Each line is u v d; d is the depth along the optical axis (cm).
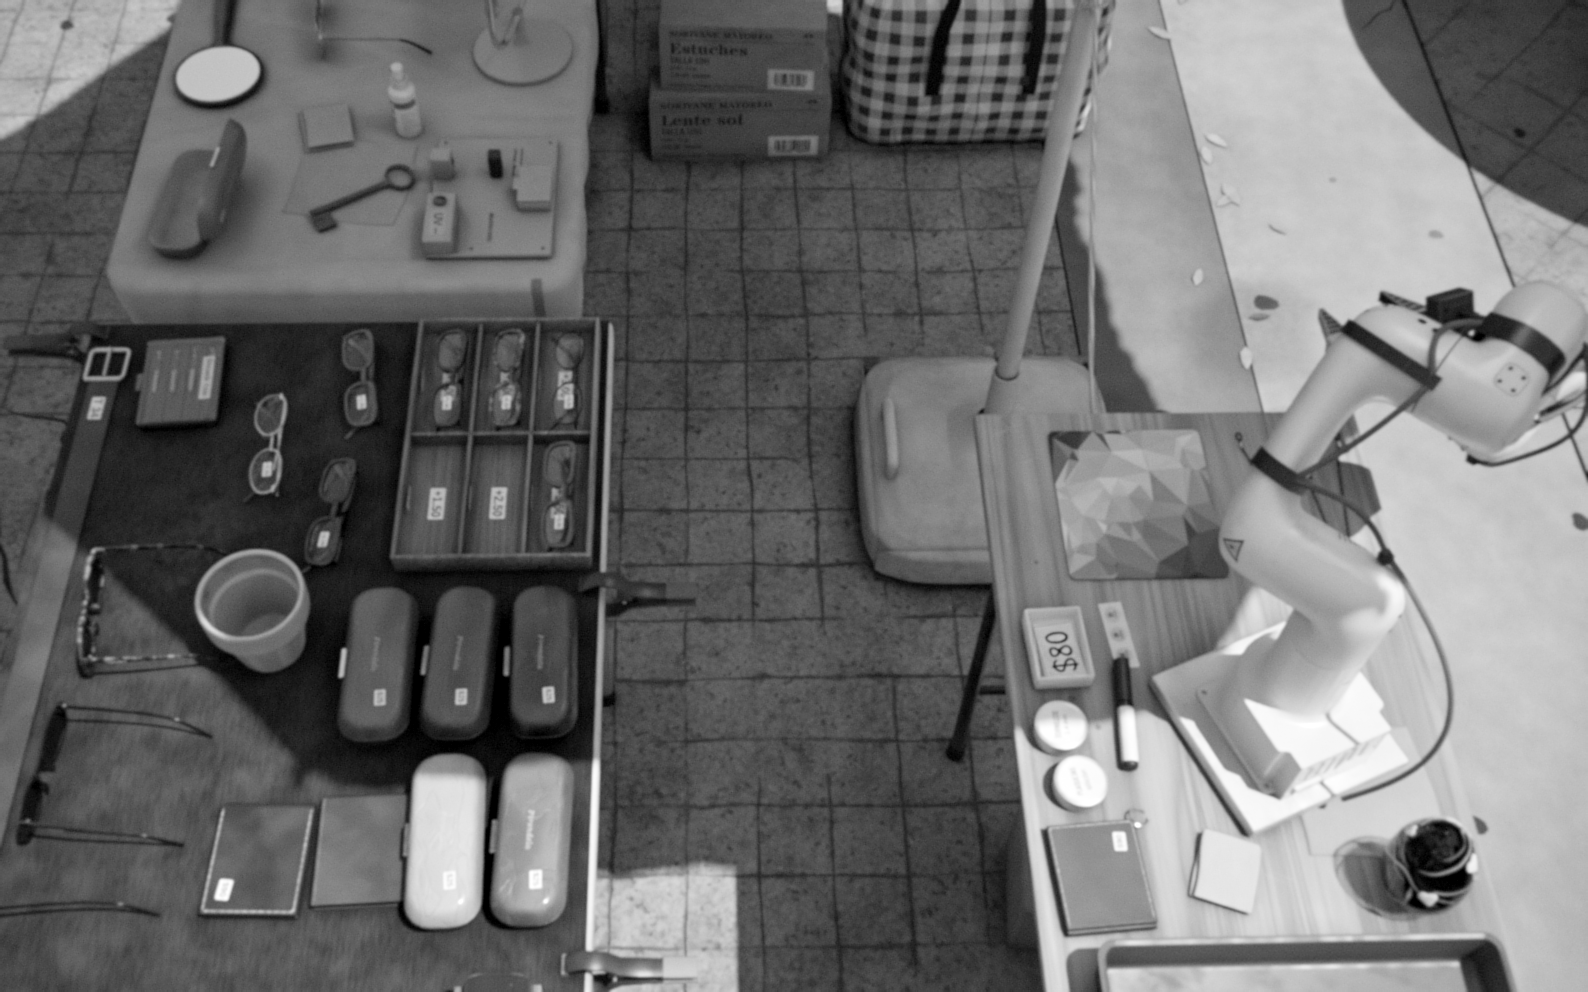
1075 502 182.7
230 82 209.1
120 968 144.9
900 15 289.1
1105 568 177.8
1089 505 182.5
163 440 178.0
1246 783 162.0
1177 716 166.2
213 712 159.4
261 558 159.2
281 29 216.6
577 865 151.3
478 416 180.1
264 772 155.9
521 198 195.8
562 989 144.7
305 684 161.4
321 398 181.7
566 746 158.1
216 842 150.5
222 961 145.5
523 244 194.1
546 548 170.2
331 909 148.3
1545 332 138.3
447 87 210.9
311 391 182.3
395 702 155.3
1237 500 147.5
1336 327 177.5
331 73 211.9
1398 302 179.6
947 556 251.3
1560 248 303.6
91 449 176.7
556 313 196.8
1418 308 178.8
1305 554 144.2
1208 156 315.3
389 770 156.3
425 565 168.0
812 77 296.2
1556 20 340.9
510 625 161.6
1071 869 157.1
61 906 148.0
